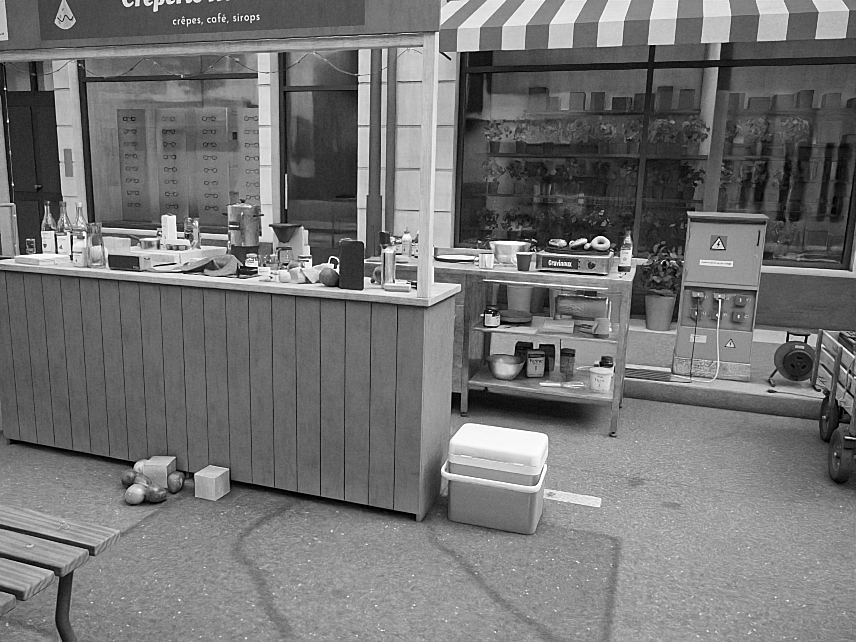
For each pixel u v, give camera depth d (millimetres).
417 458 2686
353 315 2668
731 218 4343
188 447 3041
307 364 2772
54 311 3154
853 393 3187
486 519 2716
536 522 2715
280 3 2524
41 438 3320
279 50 2577
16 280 3196
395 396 2671
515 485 2581
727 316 4511
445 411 2962
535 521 2685
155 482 2989
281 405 2846
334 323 2701
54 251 3421
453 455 2708
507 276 3778
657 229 7166
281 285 2765
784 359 4382
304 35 2516
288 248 4513
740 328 4499
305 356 2769
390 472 2736
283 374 2817
